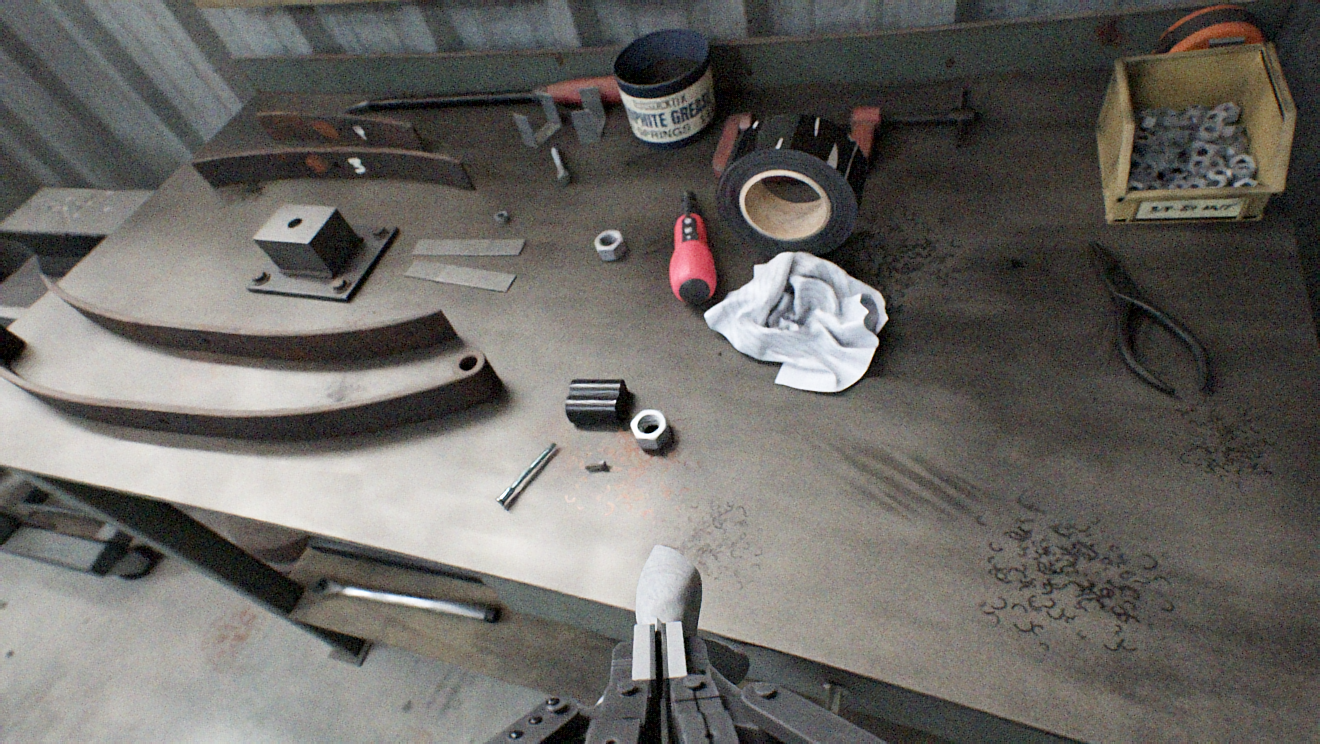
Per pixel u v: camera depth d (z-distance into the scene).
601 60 0.981
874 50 0.858
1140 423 0.560
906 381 0.625
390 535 0.650
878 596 0.524
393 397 0.691
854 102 0.876
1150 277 0.636
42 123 1.623
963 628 0.500
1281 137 0.614
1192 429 0.550
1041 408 0.584
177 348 0.877
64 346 0.929
